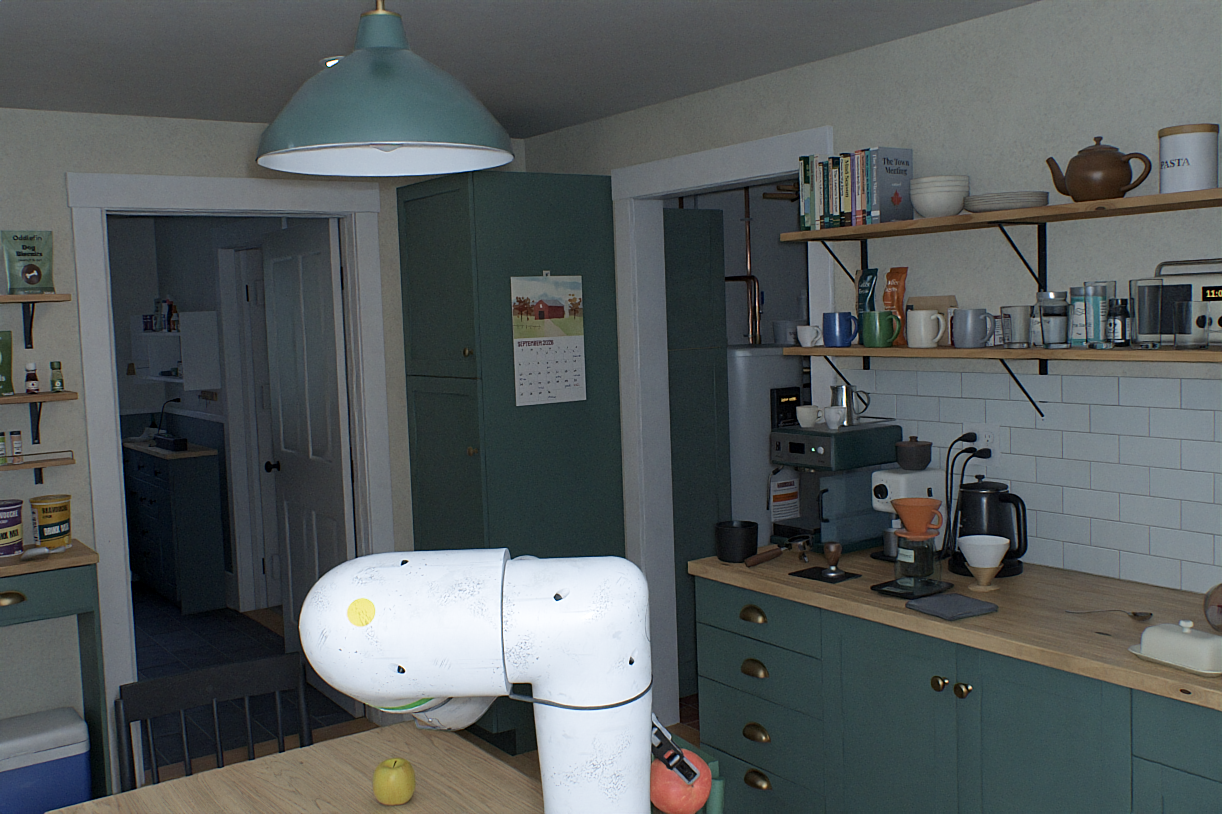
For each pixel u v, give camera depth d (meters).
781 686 2.985
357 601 0.963
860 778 2.794
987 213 2.795
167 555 6.646
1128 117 2.745
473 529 4.257
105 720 3.751
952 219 2.879
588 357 4.402
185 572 6.530
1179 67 2.638
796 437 3.262
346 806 2.078
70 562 3.652
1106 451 2.844
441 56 3.284
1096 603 2.635
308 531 5.059
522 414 4.247
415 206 4.448
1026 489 3.036
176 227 7.084
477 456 4.175
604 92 3.923
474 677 0.966
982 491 2.917
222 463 6.656
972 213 3.119
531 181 4.230
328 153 1.747
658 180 4.165
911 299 3.194
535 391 4.269
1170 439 2.711
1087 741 2.289
